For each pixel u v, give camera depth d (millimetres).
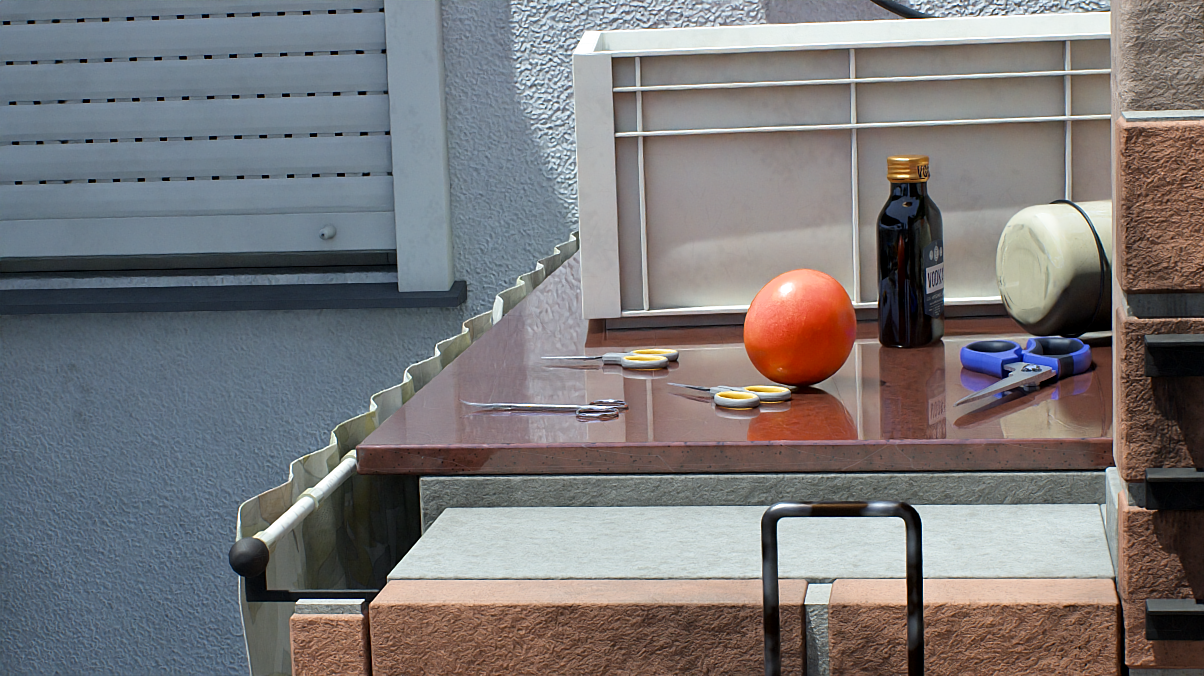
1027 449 1556
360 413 3226
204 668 3311
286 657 1543
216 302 3167
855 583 1396
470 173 3156
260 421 3246
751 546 1481
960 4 3040
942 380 1760
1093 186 2010
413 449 1610
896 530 1506
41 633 3335
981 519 1525
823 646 1370
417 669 1400
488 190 3157
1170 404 1318
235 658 3303
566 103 3125
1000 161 2008
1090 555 1431
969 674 1358
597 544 1500
